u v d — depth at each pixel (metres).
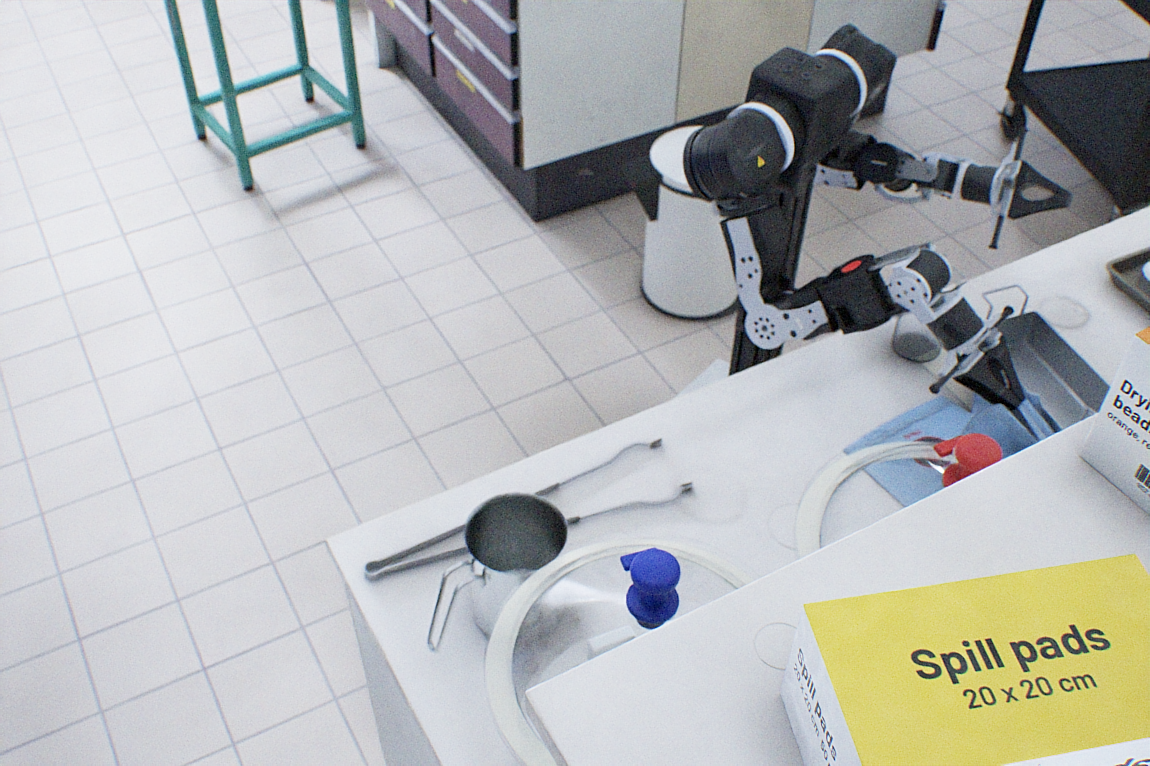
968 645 0.670
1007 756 0.620
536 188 3.265
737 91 3.328
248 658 2.320
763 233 1.495
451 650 1.300
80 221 3.337
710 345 2.992
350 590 1.365
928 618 0.683
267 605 2.411
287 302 3.092
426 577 1.371
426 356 2.950
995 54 4.092
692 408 1.573
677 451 1.517
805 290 1.489
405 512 1.440
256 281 3.152
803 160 1.555
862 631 0.676
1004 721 0.635
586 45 2.960
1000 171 1.683
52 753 2.163
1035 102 3.505
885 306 1.447
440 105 3.723
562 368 2.925
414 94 3.845
